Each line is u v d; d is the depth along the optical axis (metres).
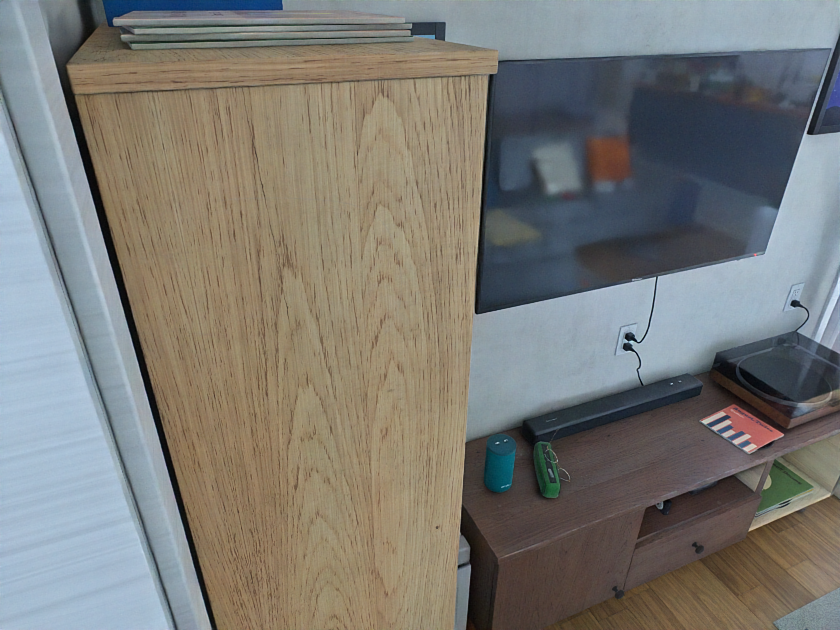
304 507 0.609
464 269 0.549
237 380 0.507
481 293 1.573
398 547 0.700
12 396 0.303
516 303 1.642
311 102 0.425
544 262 1.611
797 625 1.934
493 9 1.296
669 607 1.994
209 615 0.785
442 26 1.246
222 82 0.393
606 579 1.816
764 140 1.733
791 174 1.948
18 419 0.310
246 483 0.564
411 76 0.442
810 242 2.166
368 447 0.605
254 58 0.395
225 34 0.463
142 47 0.436
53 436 0.322
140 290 0.439
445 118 0.472
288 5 1.133
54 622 0.380
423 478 0.661
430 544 0.722
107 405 0.347
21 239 0.271
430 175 0.490
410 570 0.730
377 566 0.701
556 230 1.576
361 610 0.728
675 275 1.950
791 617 1.959
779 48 1.676
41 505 0.338
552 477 1.677
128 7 0.689
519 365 1.851
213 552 0.587
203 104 0.398
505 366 1.828
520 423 1.983
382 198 0.483
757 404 2.008
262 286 0.476
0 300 0.280
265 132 0.422
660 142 1.579
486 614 1.688
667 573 2.111
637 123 1.519
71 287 0.309
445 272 0.542
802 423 1.947
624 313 1.936
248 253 0.459
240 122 0.413
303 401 0.546
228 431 0.528
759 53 1.575
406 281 0.530
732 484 2.028
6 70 0.257
